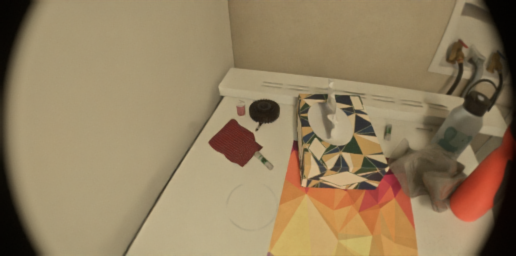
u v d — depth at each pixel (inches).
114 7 11.64
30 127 8.42
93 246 12.66
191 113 22.41
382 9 26.30
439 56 27.55
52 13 8.38
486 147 29.53
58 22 8.80
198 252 14.21
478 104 14.96
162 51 16.54
